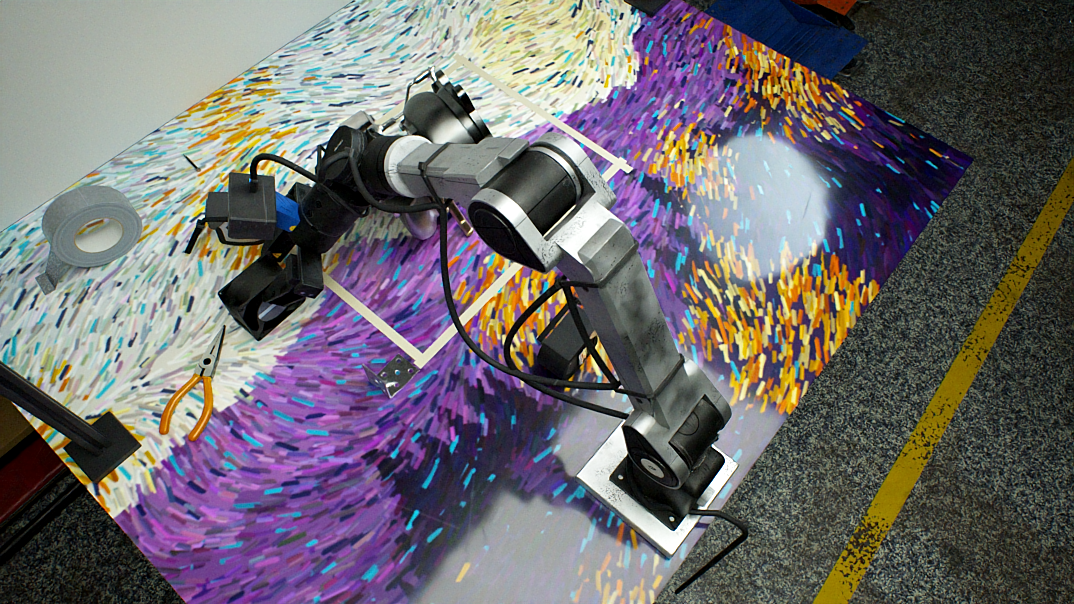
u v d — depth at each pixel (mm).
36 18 861
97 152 1027
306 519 803
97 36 930
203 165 1049
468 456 842
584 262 557
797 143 1093
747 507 1706
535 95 1131
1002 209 2162
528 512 811
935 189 1054
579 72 1158
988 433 1809
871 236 1010
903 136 1104
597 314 599
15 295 936
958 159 1083
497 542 794
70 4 882
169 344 905
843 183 1056
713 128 1104
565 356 837
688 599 1602
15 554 1620
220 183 1033
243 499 812
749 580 1625
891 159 1081
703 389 695
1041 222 2141
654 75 1158
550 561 786
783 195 1042
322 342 911
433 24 1207
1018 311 1987
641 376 629
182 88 1073
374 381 861
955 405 1845
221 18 1055
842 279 973
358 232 996
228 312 930
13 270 954
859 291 964
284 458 836
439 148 652
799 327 935
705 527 807
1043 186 2210
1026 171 2238
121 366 889
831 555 1655
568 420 866
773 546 1663
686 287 962
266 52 1154
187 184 1031
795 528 1684
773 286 966
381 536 795
